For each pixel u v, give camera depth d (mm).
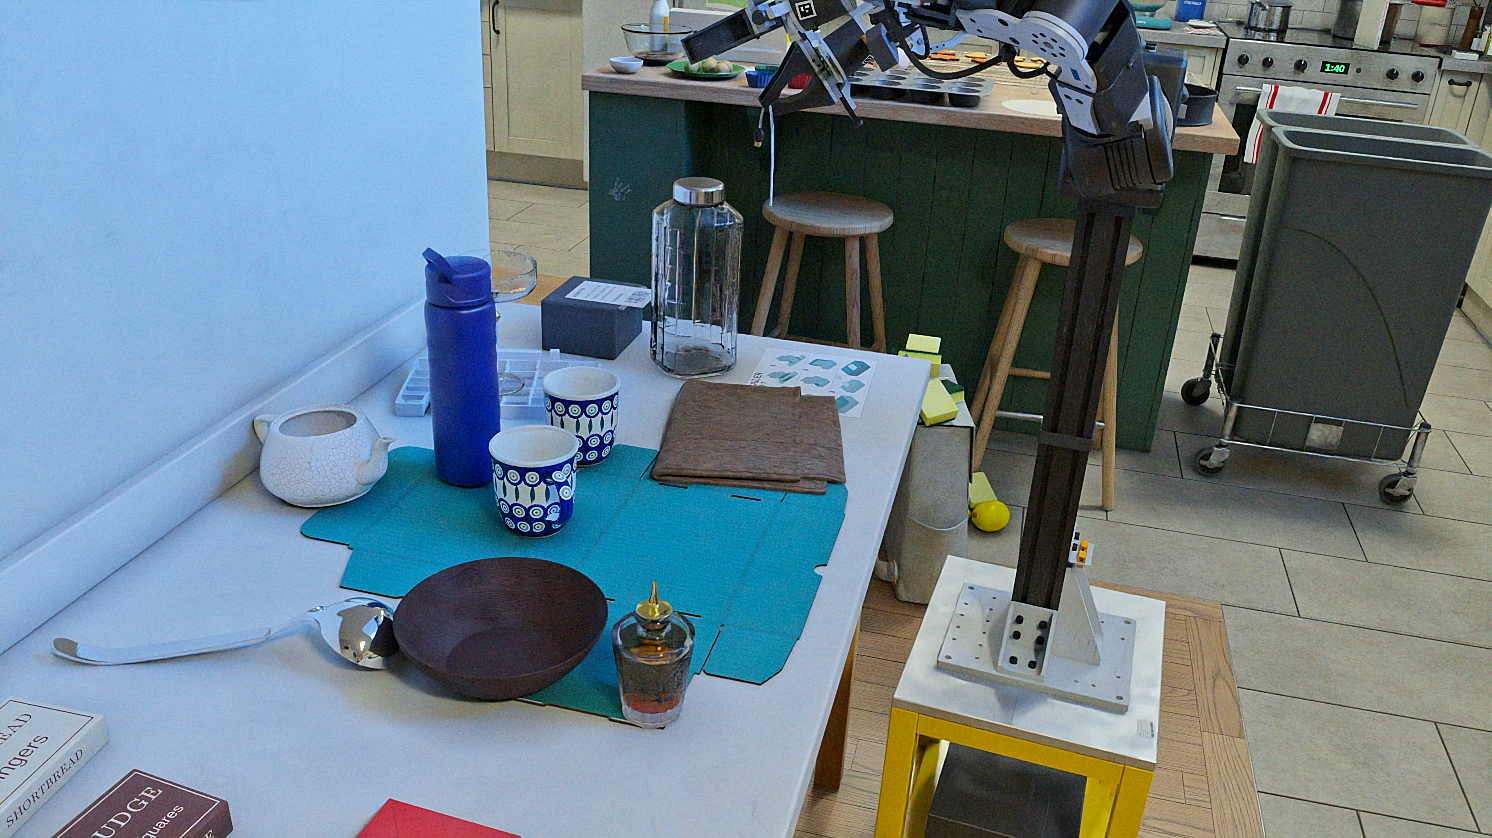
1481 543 2848
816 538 1226
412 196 1603
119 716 925
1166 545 2768
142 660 984
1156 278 3024
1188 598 2564
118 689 955
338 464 1202
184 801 809
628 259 3093
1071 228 2898
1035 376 3134
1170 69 1200
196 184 1178
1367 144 2894
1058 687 1473
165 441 1191
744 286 3315
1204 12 4876
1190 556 2727
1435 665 2377
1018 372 3137
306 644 1024
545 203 5216
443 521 1219
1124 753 1381
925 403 2345
